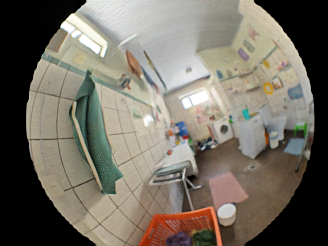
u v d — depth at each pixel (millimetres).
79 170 158
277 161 394
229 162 1348
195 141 3203
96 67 414
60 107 138
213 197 725
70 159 139
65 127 159
